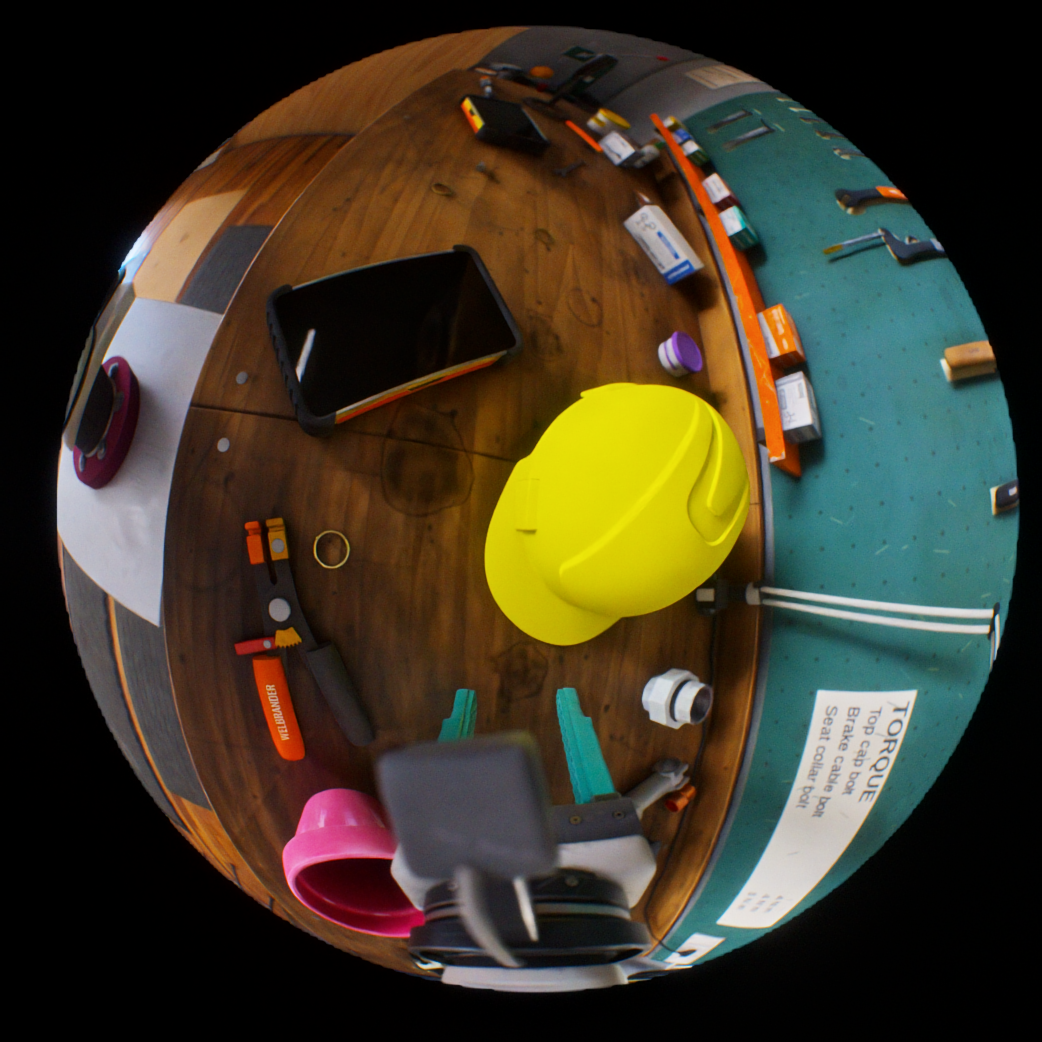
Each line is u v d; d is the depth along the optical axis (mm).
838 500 397
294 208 256
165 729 556
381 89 753
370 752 260
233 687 207
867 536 353
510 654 345
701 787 475
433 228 352
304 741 231
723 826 430
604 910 53
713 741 488
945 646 205
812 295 418
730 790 429
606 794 120
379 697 275
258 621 231
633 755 414
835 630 372
